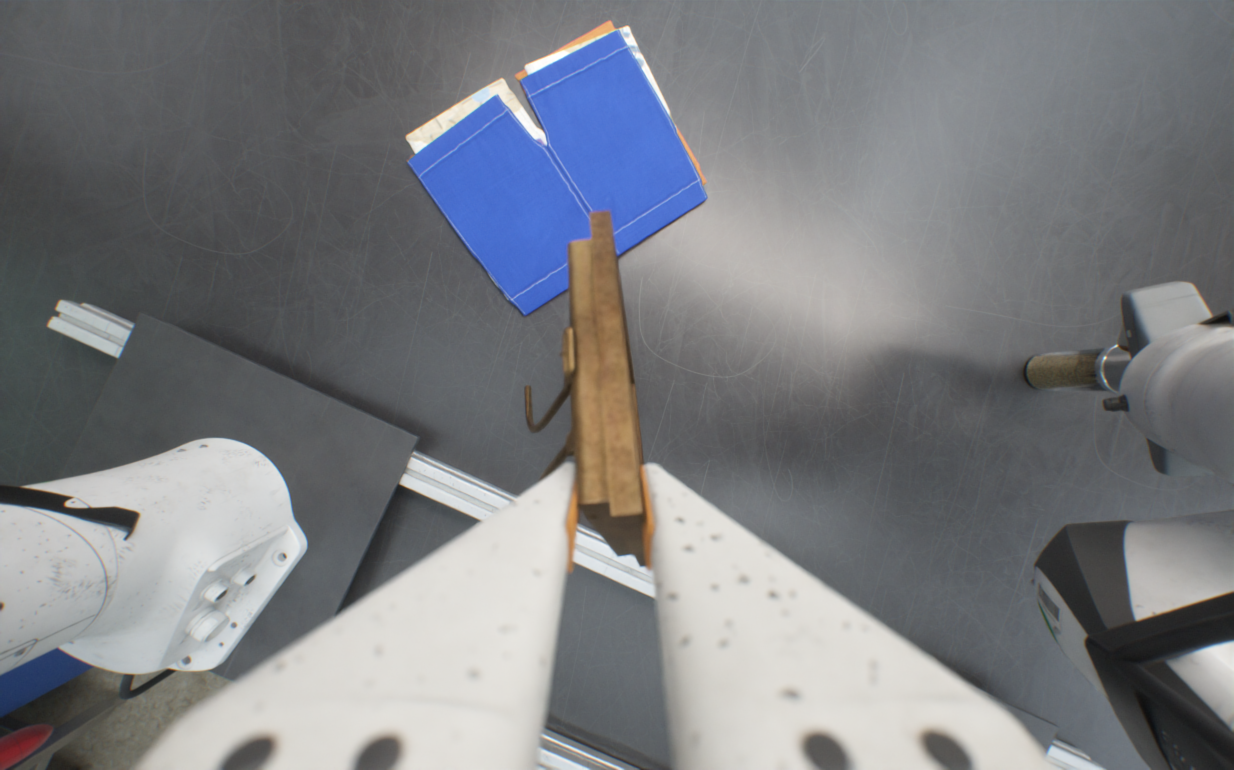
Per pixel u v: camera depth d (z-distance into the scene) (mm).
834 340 501
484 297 486
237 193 475
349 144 479
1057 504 512
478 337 486
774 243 498
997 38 507
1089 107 512
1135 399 280
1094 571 230
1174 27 515
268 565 433
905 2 503
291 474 443
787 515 500
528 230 479
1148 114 514
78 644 340
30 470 468
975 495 508
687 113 493
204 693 1317
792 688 51
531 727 52
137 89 471
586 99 480
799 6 498
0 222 466
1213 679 172
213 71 474
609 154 482
